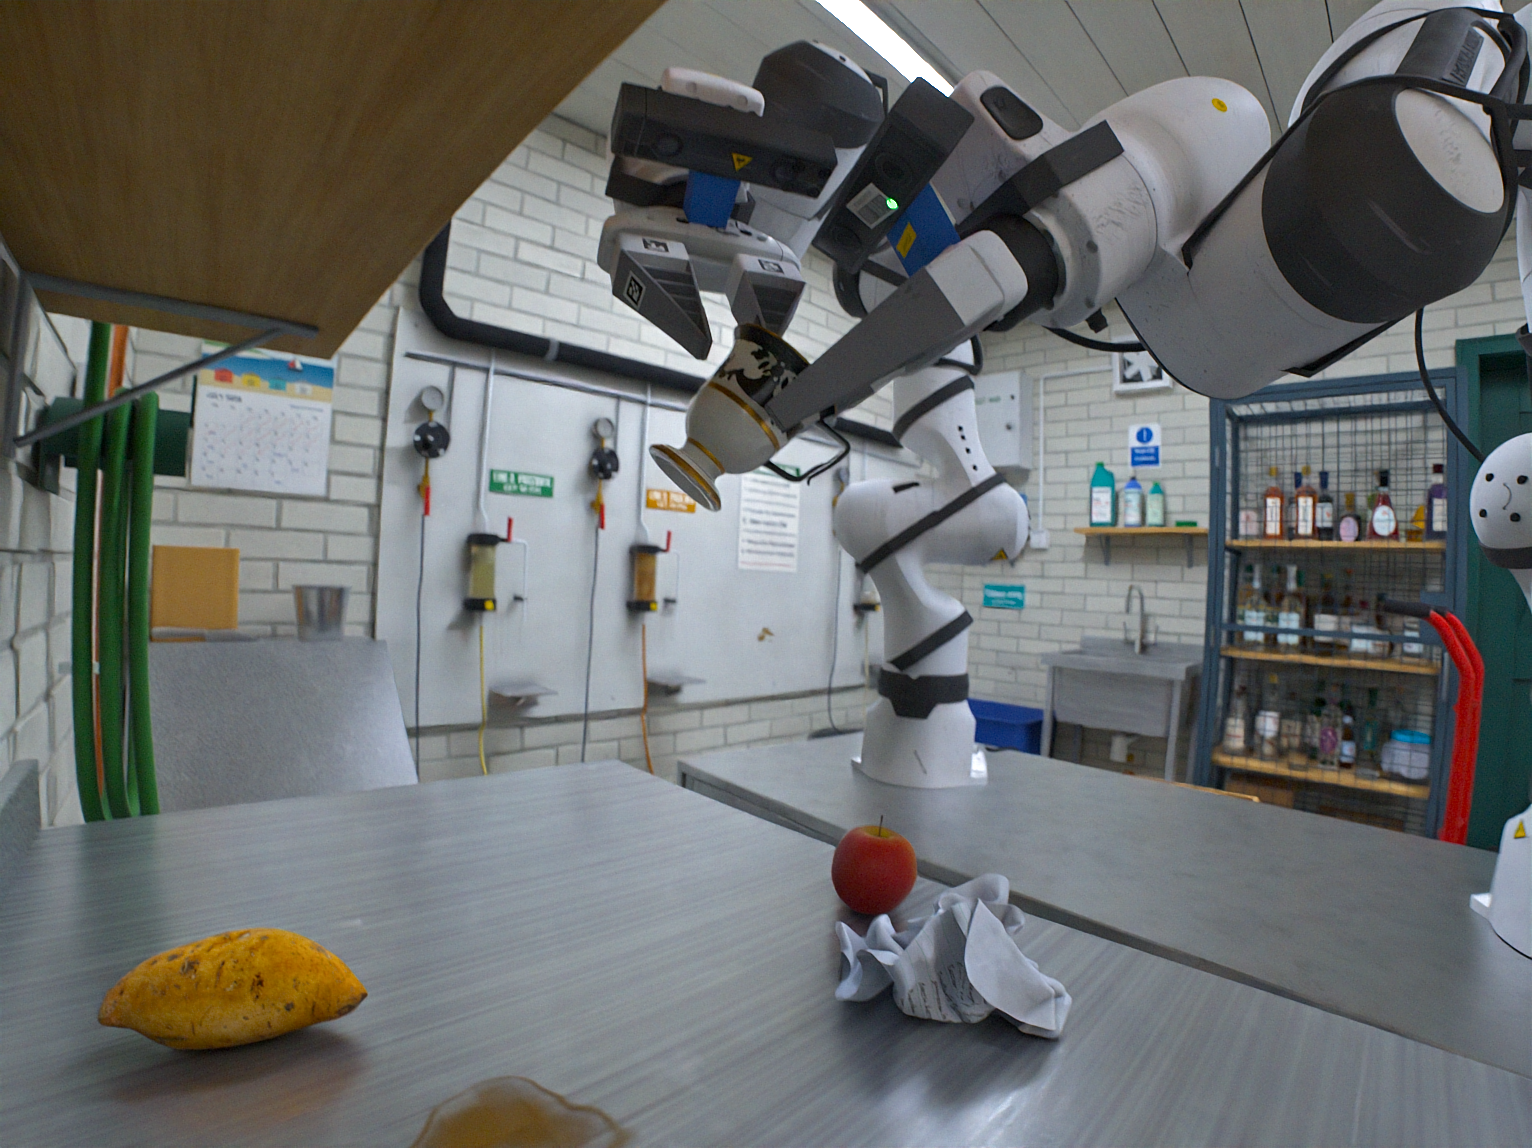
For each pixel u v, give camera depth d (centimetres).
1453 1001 35.6
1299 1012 33.3
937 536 87.0
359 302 50.0
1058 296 32.1
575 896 47.6
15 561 50.0
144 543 56.0
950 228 30.6
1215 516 231.8
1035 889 55.1
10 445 40.8
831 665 289.1
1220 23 139.2
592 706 213.1
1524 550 38.9
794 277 38.1
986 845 65.7
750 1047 31.9
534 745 201.7
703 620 242.3
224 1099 24.4
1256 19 136.2
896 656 88.9
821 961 40.6
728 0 148.1
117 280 43.1
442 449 171.7
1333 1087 27.3
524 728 199.5
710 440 28.1
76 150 28.0
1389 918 46.6
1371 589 227.8
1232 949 43.6
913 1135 26.0
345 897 43.2
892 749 88.0
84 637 52.8
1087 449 312.8
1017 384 322.1
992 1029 33.5
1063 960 40.3
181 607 126.4
